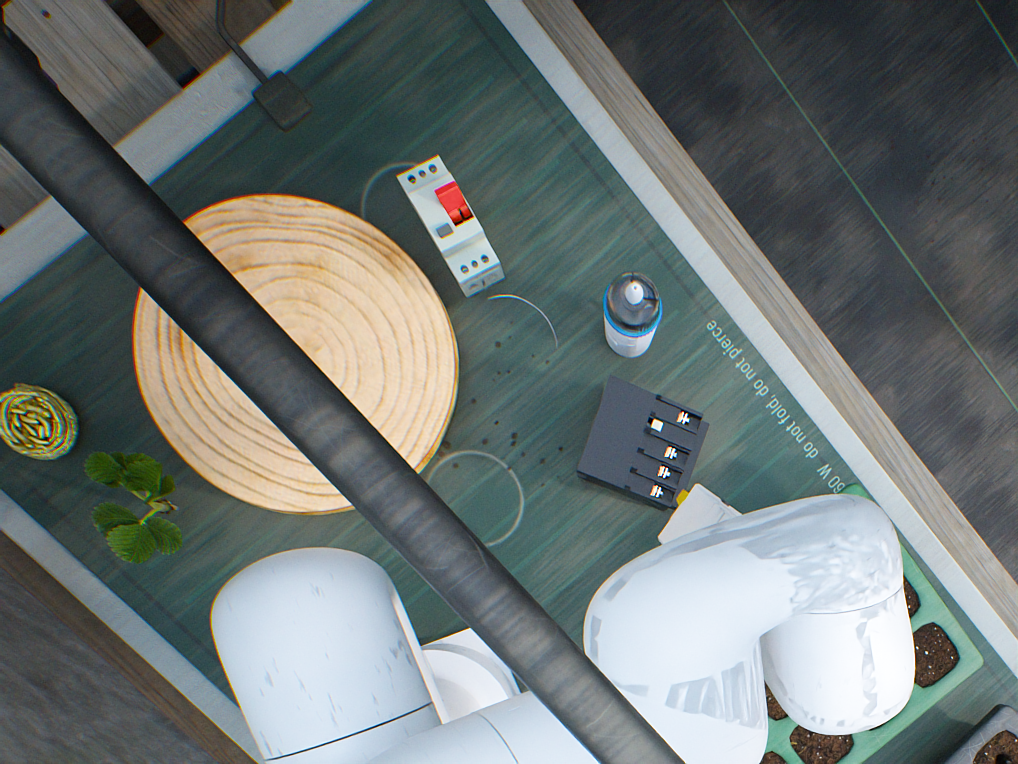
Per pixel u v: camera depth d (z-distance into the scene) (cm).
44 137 30.2
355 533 94.6
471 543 34.1
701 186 98.6
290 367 32.1
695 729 50.5
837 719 56.8
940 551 105.1
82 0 88.3
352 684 51.1
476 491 95.9
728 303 98.0
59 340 88.6
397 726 52.4
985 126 178.7
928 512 106.9
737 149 171.8
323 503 90.9
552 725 48.1
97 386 89.5
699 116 170.1
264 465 89.7
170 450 91.1
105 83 89.3
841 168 175.1
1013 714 102.0
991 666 107.5
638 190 95.2
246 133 88.9
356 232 88.5
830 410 101.1
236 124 88.7
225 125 88.5
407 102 90.6
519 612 34.3
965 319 182.5
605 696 35.4
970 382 184.4
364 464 32.8
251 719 51.7
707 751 51.3
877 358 180.7
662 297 96.5
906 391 182.4
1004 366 184.9
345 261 88.7
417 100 90.8
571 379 96.0
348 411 32.9
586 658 35.6
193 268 31.3
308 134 89.7
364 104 90.1
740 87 170.7
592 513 98.0
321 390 32.5
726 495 100.1
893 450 105.4
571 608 98.9
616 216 94.8
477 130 91.9
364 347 89.8
